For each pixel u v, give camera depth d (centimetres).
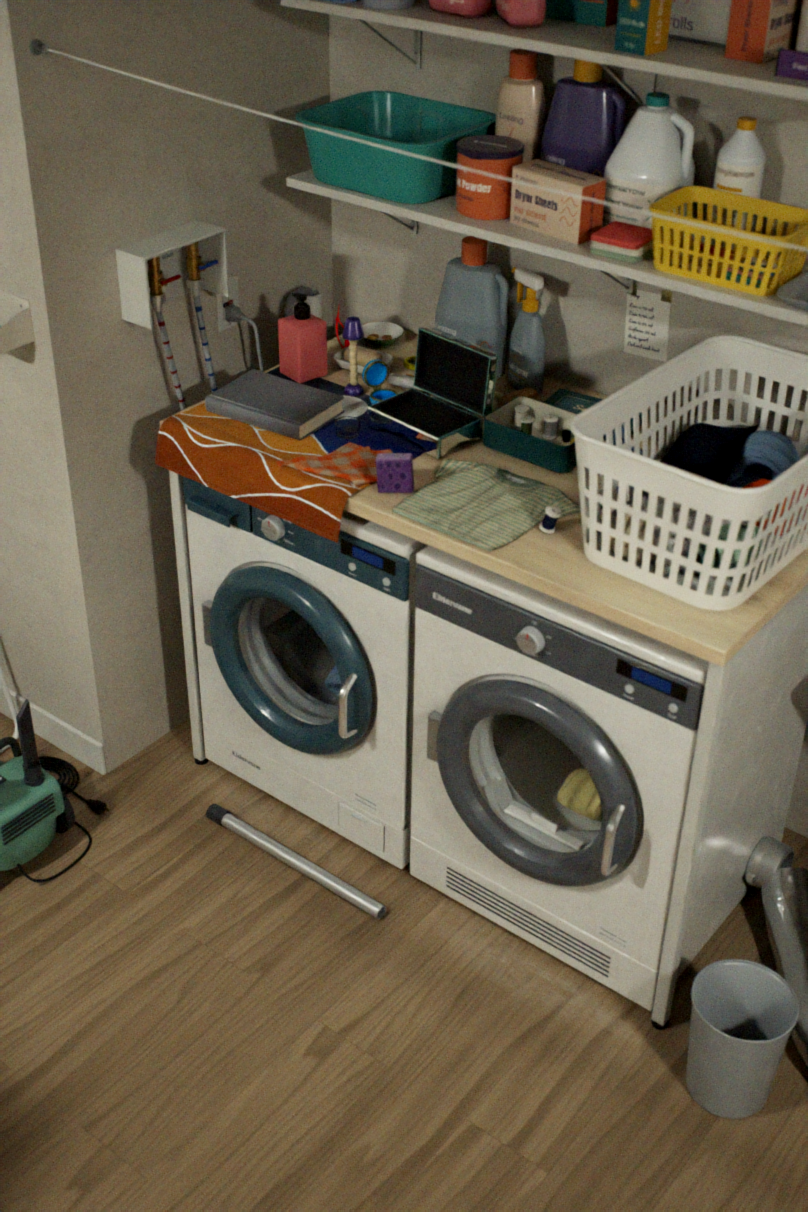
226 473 283.9
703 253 247.9
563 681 255.7
